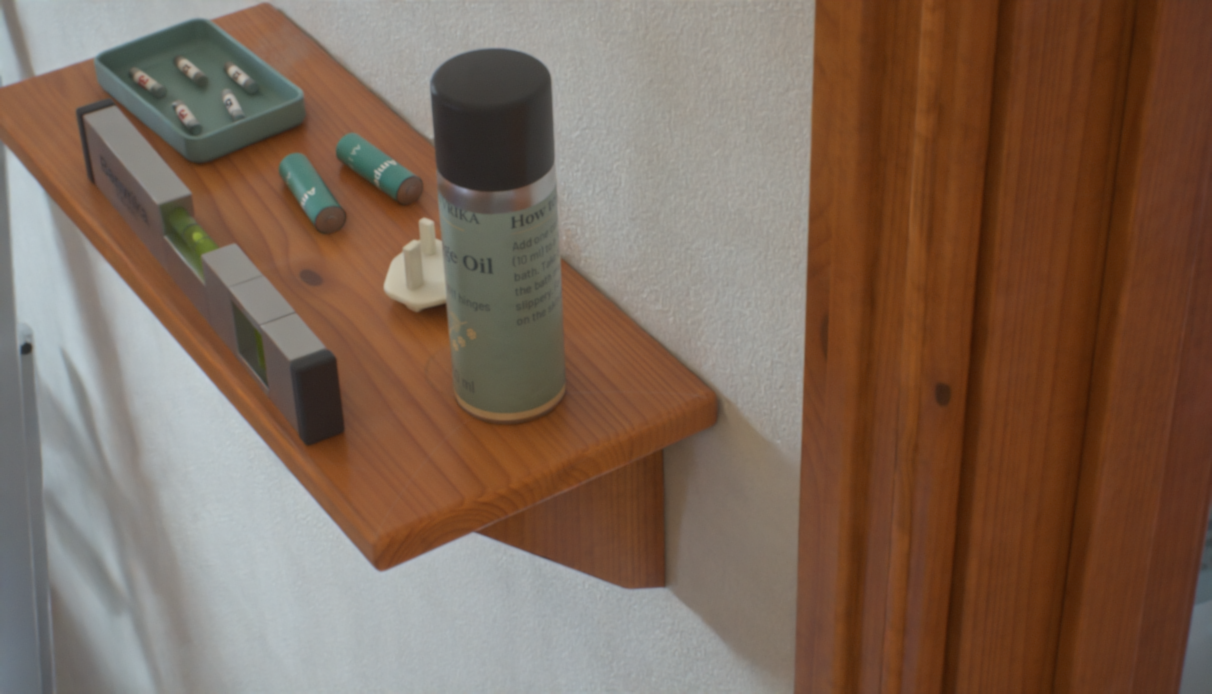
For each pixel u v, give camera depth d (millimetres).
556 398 963
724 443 988
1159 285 818
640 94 943
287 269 1048
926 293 797
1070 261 801
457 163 888
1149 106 765
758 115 873
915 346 811
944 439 824
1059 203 782
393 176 1081
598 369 986
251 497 1593
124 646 2080
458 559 1301
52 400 1981
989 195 770
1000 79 744
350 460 944
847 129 789
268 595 1641
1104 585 896
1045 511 869
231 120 1144
